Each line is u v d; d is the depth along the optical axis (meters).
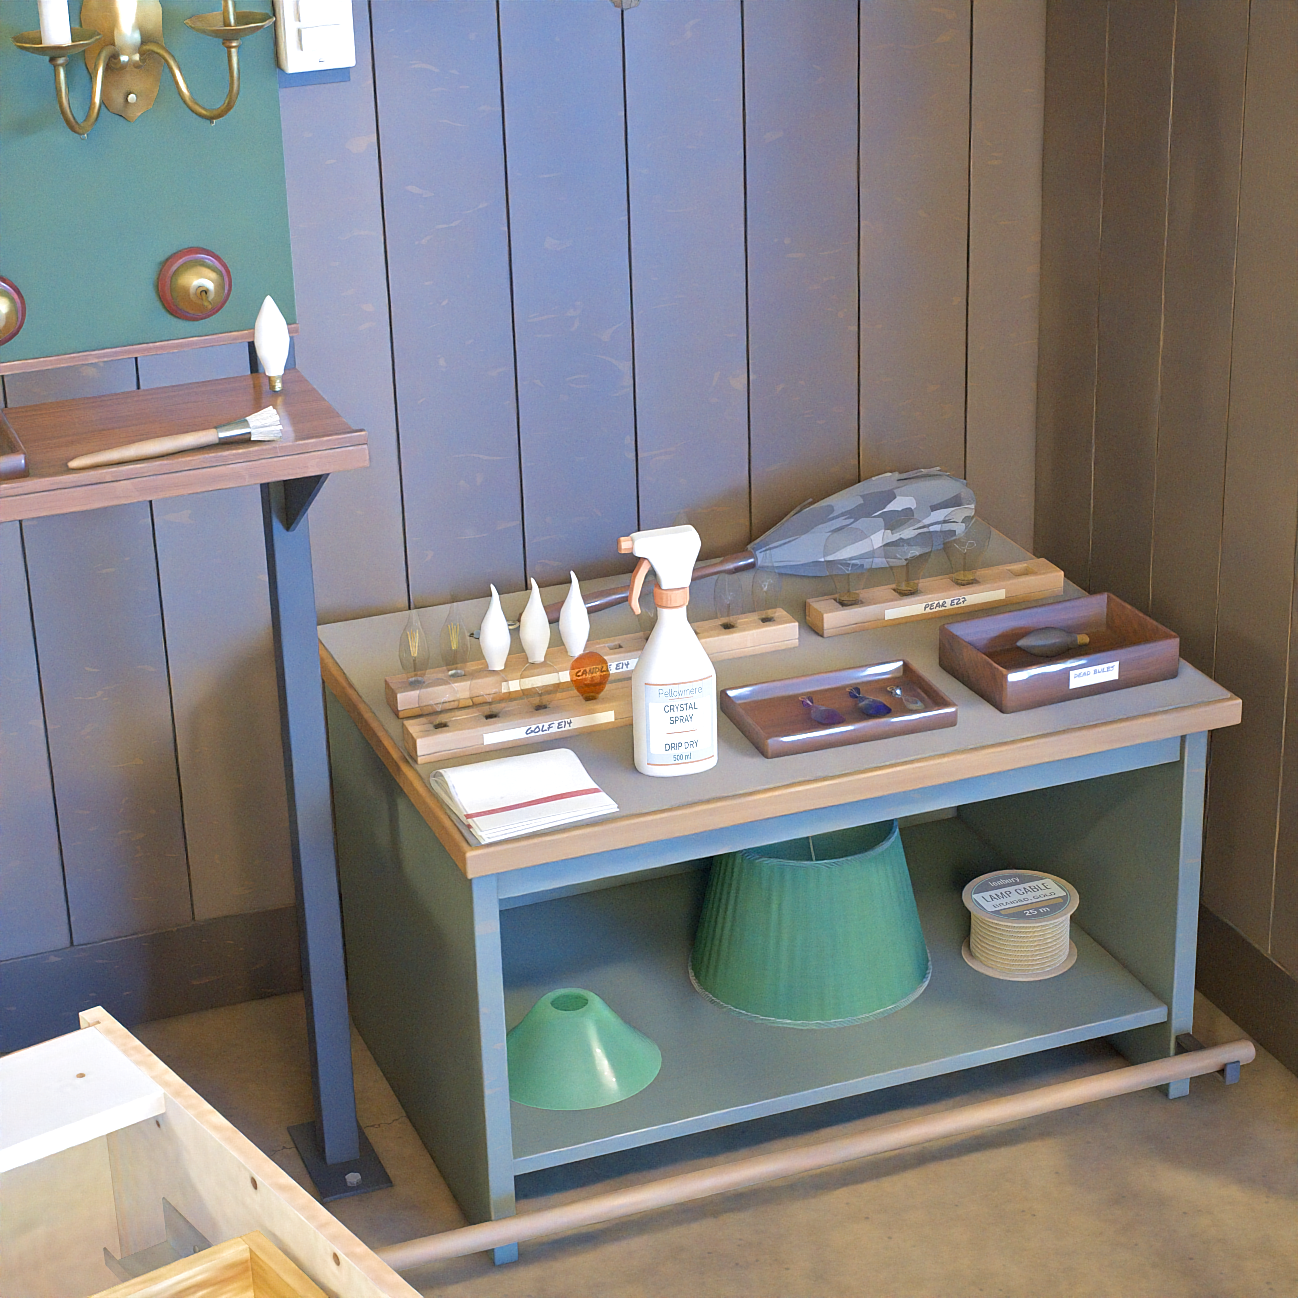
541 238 3.381
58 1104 1.747
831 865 3.238
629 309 3.455
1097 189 3.466
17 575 3.298
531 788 2.928
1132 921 3.343
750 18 3.376
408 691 3.111
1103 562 3.610
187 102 2.670
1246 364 3.218
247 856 3.534
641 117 3.372
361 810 3.303
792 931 3.254
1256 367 3.199
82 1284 1.890
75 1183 1.862
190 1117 1.733
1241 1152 3.231
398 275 3.334
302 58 2.740
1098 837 3.388
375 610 3.477
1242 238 3.182
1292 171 3.067
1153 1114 3.308
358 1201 3.193
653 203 3.416
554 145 3.345
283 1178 1.666
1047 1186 3.181
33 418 2.765
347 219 3.287
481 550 3.499
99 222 2.747
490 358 3.412
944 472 3.697
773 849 3.468
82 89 2.696
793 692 3.130
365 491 3.416
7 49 2.658
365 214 3.293
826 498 3.465
